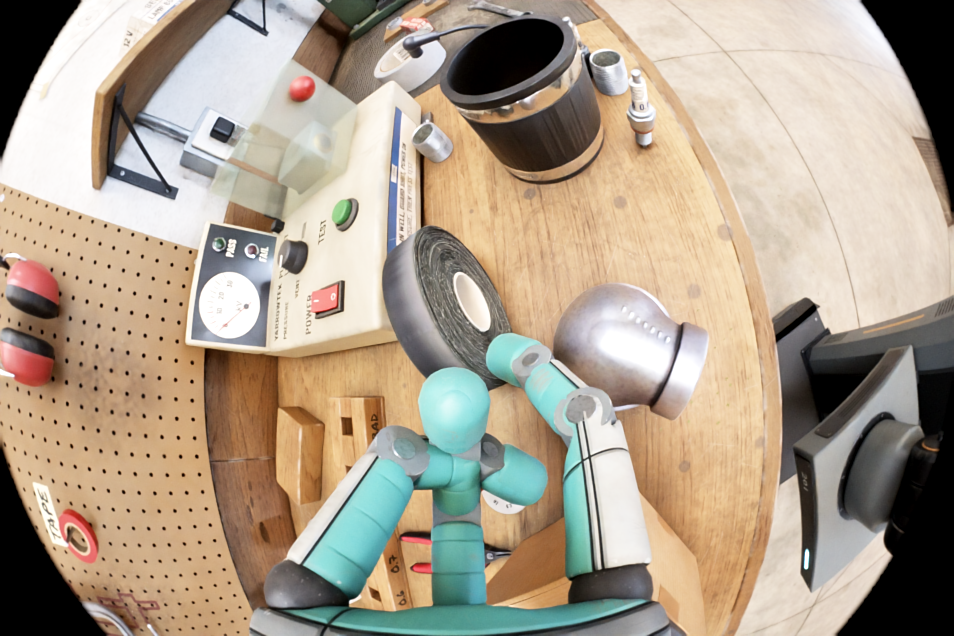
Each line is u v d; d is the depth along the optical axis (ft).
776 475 0.367
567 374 0.314
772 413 0.416
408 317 0.497
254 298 1.015
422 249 0.560
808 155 1.983
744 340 0.489
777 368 0.431
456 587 0.233
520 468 0.321
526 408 0.729
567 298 0.729
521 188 0.850
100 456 0.396
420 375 0.910
